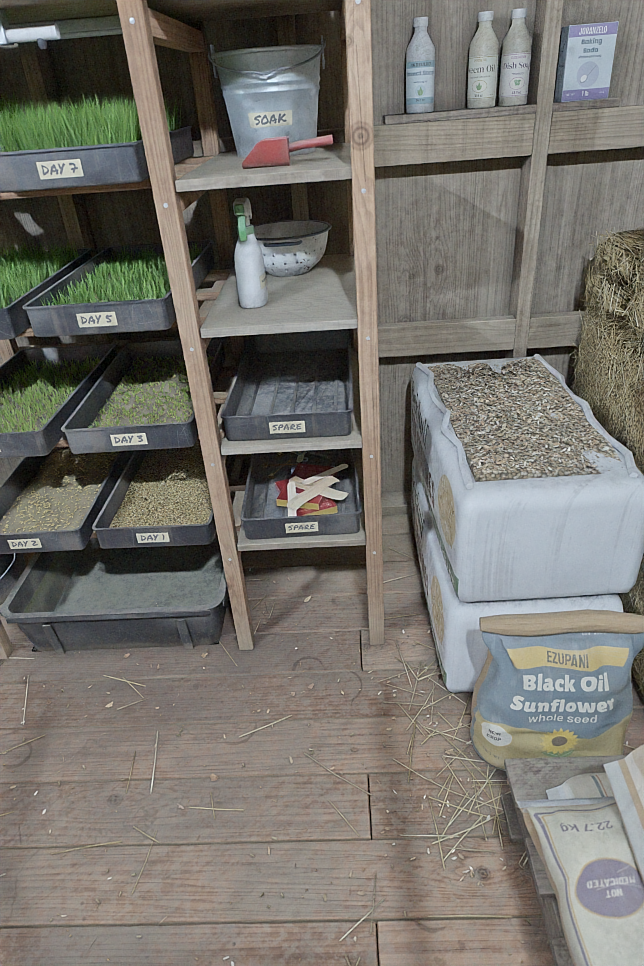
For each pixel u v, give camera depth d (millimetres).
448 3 1488
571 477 1240
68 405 1490
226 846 1238
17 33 1033
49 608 1828
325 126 1623
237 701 1533
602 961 732
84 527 1525
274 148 1134
